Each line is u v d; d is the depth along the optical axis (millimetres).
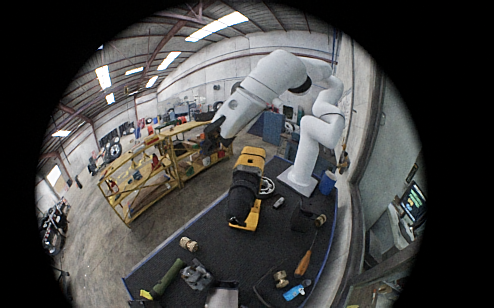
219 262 302
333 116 230
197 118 1781
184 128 1542
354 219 310
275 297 213
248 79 136
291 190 499
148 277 234
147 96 11659
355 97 243
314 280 208
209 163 2286
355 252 205
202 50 4079
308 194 459
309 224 315
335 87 163
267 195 453
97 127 6443
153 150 3482
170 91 10411
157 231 1406
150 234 1358
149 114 14623
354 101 288
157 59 3195
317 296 213
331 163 942
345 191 514
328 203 435
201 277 189
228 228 382
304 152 404
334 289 163
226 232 372
